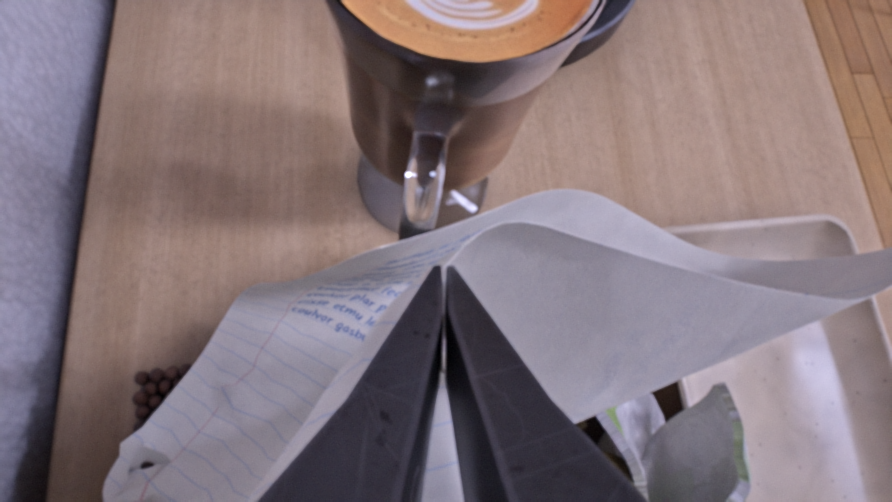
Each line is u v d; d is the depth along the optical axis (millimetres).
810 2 1534
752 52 315
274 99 271
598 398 131
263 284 168
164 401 201
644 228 188
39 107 232
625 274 106
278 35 282
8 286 209
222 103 267
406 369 72
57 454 212
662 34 311
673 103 297
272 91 272
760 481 234
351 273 148
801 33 325
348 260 122
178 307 235
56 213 243
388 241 255
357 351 111
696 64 308
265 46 279
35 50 229
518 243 107
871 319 250
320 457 58
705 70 307
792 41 322
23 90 221
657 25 313
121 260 238
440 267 98
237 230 248
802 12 330
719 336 116
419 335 79
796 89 311
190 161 256
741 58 313
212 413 201
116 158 252
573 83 294
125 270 237
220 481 188
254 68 275
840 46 1496
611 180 278
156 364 227
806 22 328
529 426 64
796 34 324
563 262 108
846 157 300
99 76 284
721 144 293
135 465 193
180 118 262
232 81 271
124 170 251
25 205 221
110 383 222
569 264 108
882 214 1339
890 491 236
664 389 248
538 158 277
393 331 80
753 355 251
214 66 273
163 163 254
